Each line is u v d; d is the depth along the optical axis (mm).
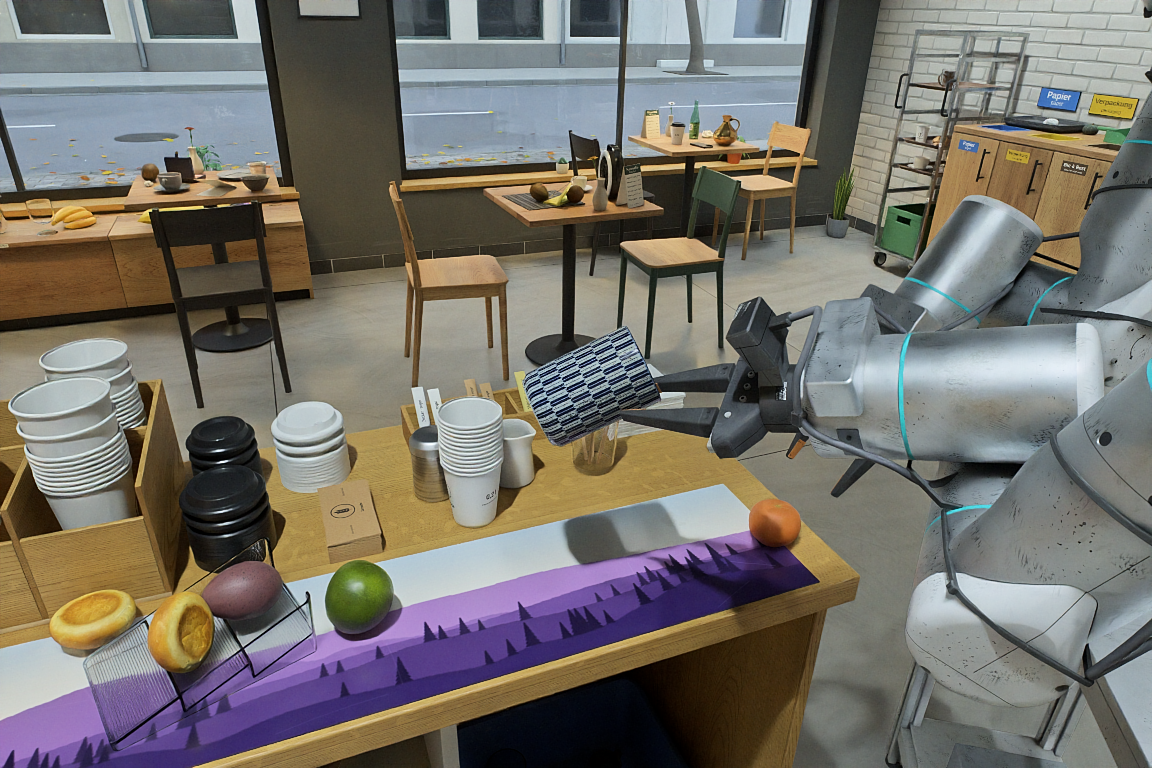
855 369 543
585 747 1562
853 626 2064
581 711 1518
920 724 1601
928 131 4478
